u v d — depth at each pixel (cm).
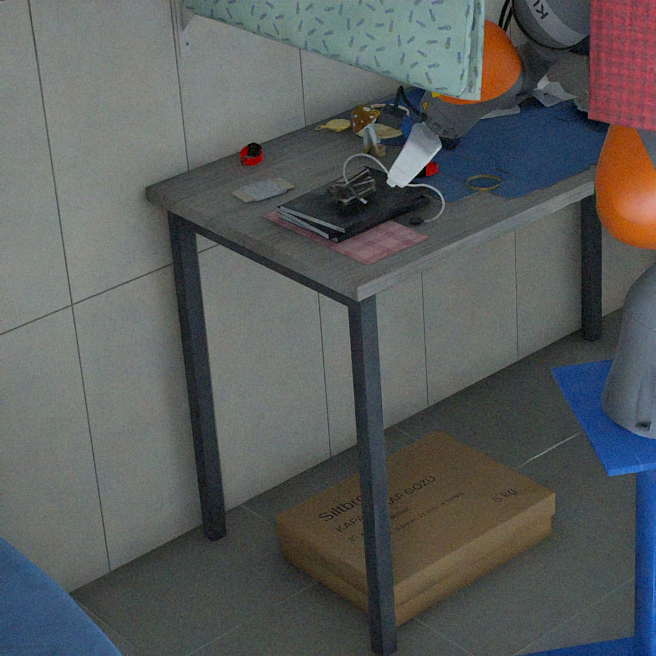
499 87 306.0
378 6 248.8
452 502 370.6
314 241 322.6
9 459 348.8
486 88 305.5
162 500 378.3
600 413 290.6
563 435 410.2
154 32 341.4
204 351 364.2
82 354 352.9
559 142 354.8
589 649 339.4
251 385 385.4
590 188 338.4
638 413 284.4
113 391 360.8
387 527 332.8
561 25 293.3
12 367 342.8
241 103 360.5
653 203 268.4
